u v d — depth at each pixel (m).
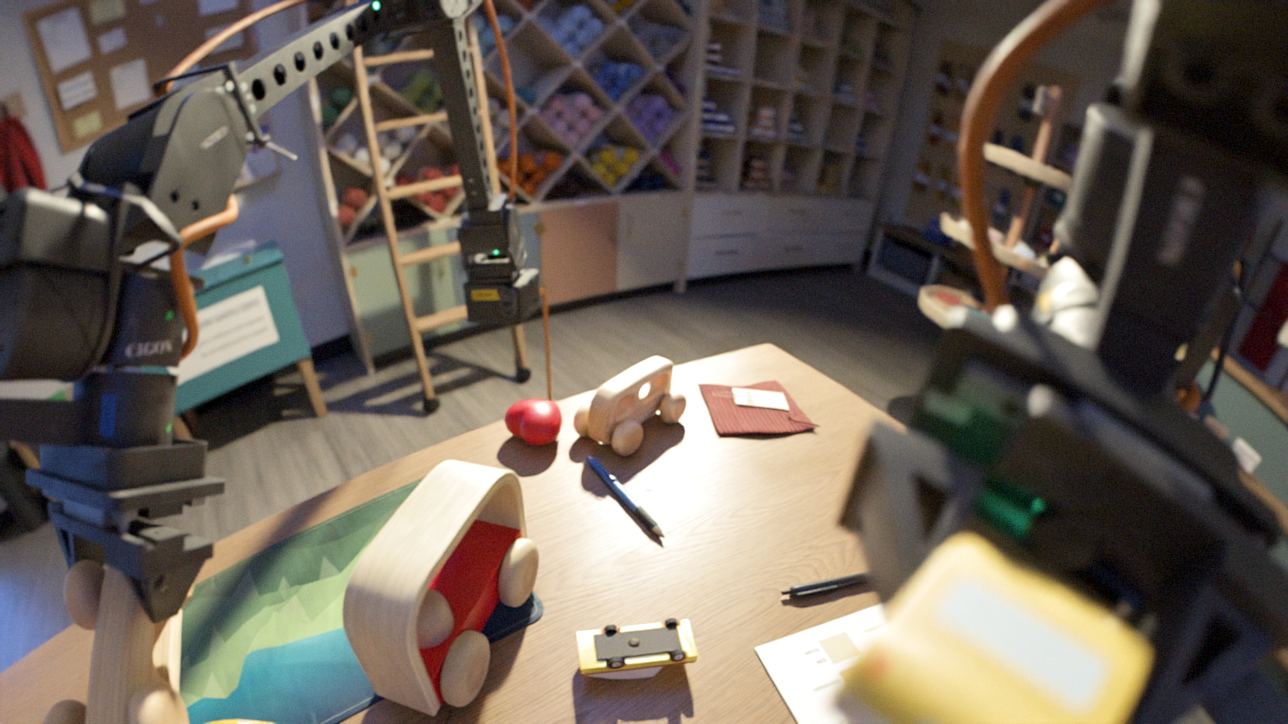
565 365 2.209
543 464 0.564
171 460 0.205
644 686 0.407
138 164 0.135
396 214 1.798
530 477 0.551
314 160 1.515
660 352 2.308
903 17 1.837
